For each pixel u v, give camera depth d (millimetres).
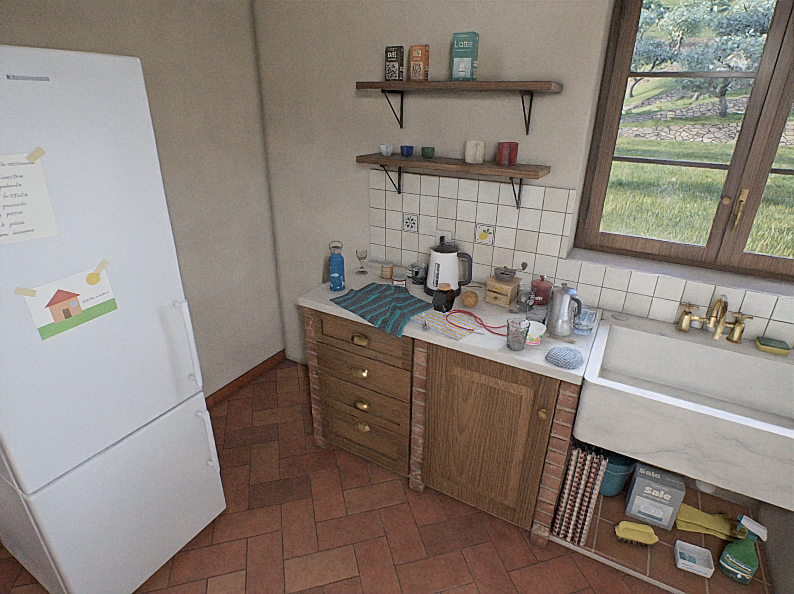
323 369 2113
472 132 1983
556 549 1840
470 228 2134
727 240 1767
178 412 1613
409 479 2176
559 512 1723
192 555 1779
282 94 2420
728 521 1844
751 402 1651
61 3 1599
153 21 1900
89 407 1319
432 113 2044
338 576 1716
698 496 1982
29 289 1119
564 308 1670
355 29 2087
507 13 1752
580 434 1519
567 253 1996
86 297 1248
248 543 1836
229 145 2385
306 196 2582
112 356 1351
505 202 2008
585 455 1608
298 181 2574
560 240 1945
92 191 1205
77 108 1131
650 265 1910
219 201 2404
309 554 1801
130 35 1831
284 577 1709
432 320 1807
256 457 2288
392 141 2192
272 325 2988
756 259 1752
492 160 1982
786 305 1617
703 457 1337
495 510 1880
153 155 1335
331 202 2507
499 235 2075
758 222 7380
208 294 2468
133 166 1289
